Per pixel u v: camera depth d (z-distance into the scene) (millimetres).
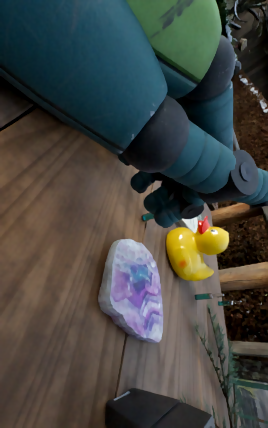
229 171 65
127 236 228
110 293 159
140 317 181
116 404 141
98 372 146
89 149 215
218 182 66
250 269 1573
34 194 145
